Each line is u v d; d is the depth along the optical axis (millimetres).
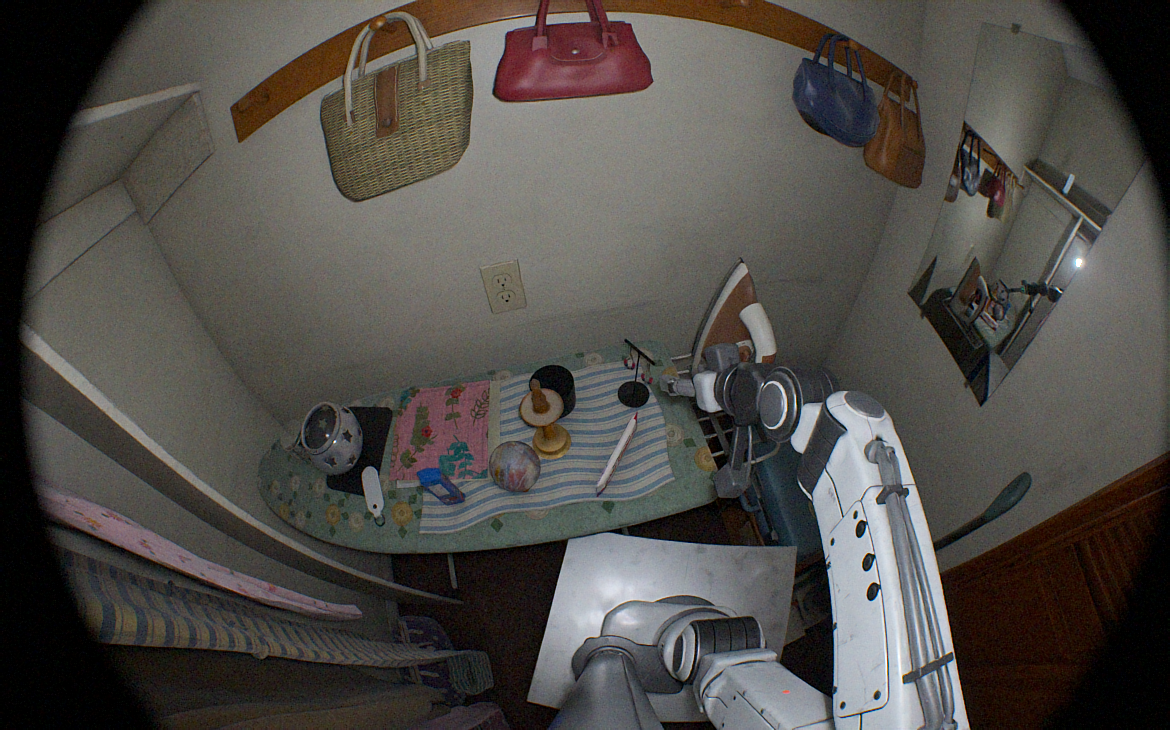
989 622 247
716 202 626
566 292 718
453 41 279
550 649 467
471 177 494
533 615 1131
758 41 365
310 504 522
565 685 417
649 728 71
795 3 282
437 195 499
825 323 1008
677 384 376
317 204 418
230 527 314
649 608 376
